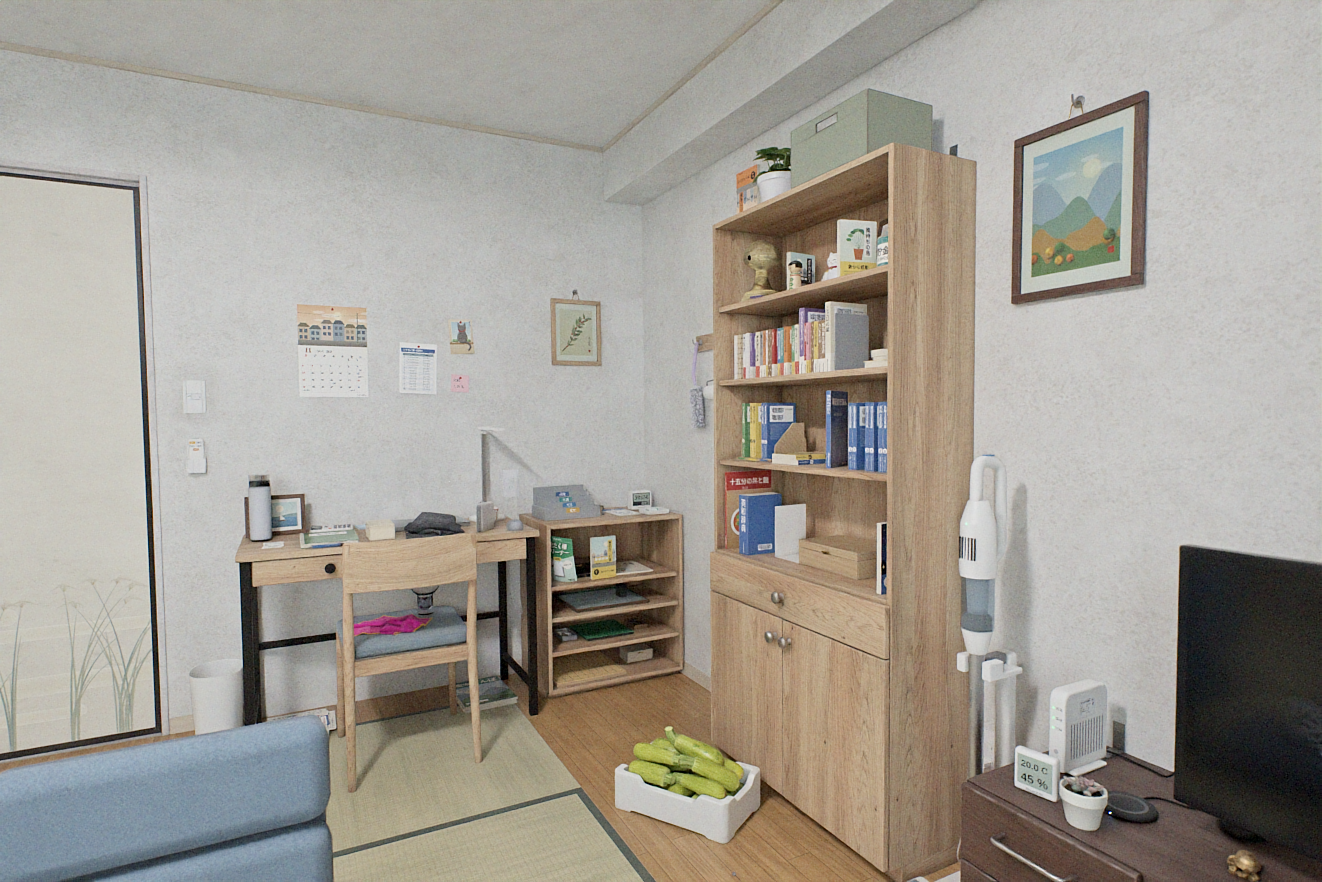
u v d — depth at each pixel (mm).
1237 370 1311
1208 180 1343
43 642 2489
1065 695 1408
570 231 3291
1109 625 1530
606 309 3387
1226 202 1318
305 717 1256
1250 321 1291
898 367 1690
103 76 2489
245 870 1148
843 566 1983
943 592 1787
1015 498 1720
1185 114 1374
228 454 2701
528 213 3198
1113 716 1528
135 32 2309
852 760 1812
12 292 2418
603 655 3291
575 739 2571
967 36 1801
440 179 3019
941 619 1787
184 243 2614
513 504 3213
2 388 2415
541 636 2973
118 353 2557
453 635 2408
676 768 2127
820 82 2181
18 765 2415
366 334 2907
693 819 1979
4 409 2419
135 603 2606
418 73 2602
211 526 2684
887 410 1699
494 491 3172
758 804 2107
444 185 3027
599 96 2803
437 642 2381
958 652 1819
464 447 3104
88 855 1060
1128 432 1484
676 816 2007
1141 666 1475
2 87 2368
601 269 3368
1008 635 1748
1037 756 1337
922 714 1768
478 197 3094
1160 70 1410
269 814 1168
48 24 2258
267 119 2721
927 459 1744
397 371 2967
